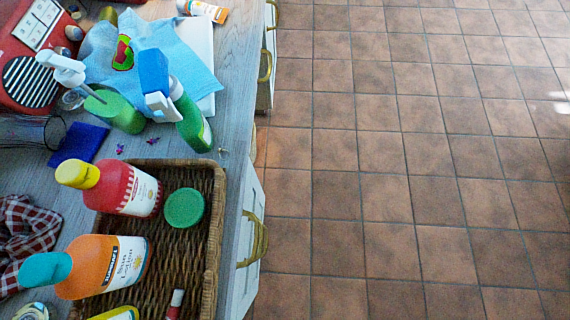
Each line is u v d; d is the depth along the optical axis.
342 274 1.090
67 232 0.404
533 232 1.148
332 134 1.346
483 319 1.021
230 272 0.380
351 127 1.361
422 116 1.383
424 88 1.452
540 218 1.169
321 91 1.455
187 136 0.386
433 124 1.363
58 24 0.476
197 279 0.367
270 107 1.307
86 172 0.260
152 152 0.456
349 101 1.426
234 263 0.391
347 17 1.675
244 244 0.609
